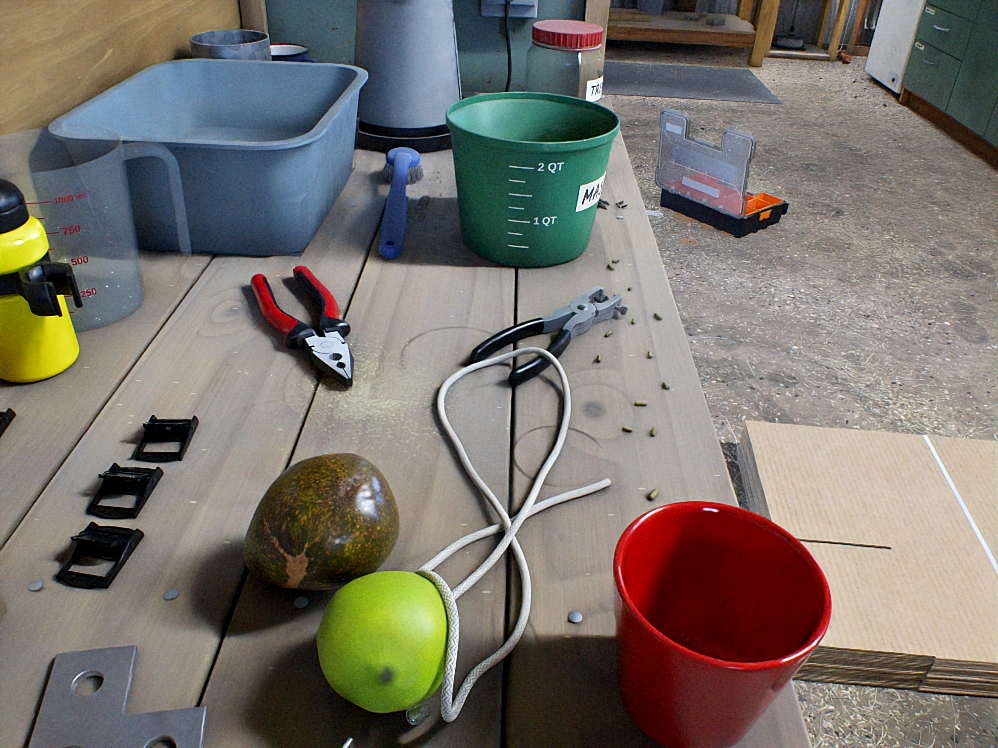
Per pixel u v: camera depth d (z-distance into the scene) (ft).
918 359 7.799
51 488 1.663
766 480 5.696
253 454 1.781
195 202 2.465
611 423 1.925
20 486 1.664
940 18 14.374
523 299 2.424
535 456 1.812
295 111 3.209
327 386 2.010
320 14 4.179
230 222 2.508
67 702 1.237
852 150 13.299
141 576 1.478
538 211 2.455
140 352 2.117
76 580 1.452
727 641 1.350
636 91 15.859
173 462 1.748
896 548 5.177
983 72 12.963
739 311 8.462
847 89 16.872
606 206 3.067
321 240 2.721
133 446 1.788
